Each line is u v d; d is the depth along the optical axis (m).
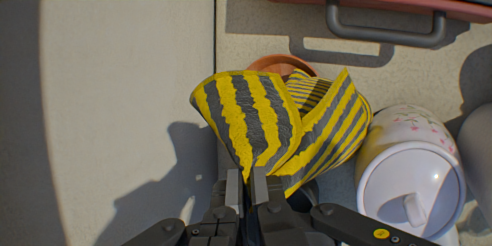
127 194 0.354
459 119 0.389
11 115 0.211
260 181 0.147
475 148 0.313
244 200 0.153
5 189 0.208
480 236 0.403
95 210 0.307
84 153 0.291
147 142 0.383
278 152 0.173
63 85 0.259
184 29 0.431
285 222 0.113
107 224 0.324
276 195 0.142
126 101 0.342
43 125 0.243
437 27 0.311
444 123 0.398
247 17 0.464
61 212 0.265
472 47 0.362
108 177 0.324
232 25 0.474
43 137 0.243
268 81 0.205
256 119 0.174
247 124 0.171
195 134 0.487
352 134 0.306
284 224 0.112
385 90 0.419
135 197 0.368
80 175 0.287
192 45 0.454
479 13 0.275
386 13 0.396
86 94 0.287
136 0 0.334
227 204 0.131
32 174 0.234
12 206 0.214
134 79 0.350
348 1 0.346
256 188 0.141
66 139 0.268
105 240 0.321
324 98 0.236
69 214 0.274
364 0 0.322
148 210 0.392
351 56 0.426
